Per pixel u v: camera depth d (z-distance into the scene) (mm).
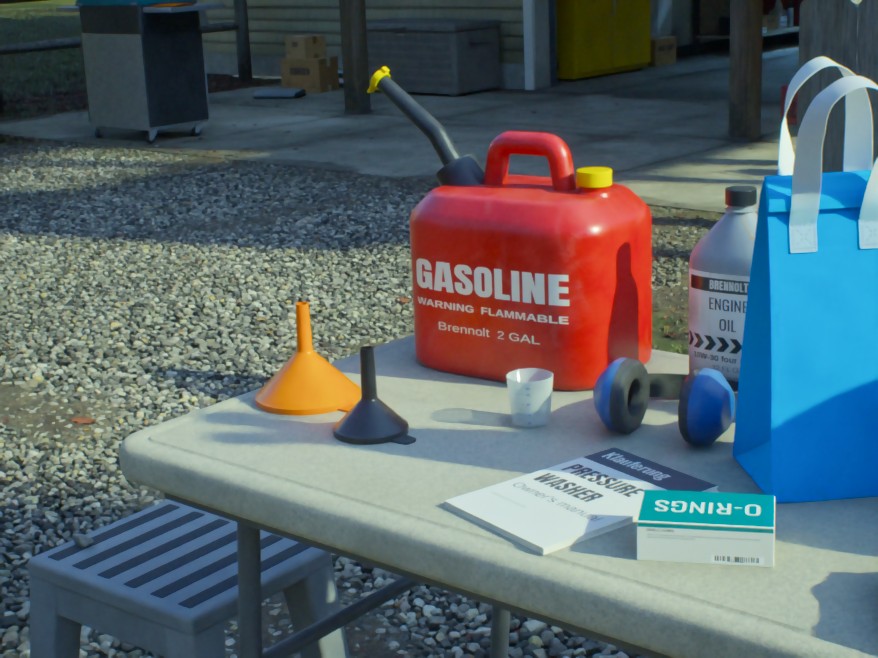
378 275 5521
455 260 1670
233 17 13807
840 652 1031
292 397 1599
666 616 1109
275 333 4800
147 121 9321
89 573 1980
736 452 1407
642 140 8645
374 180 7655
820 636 1058
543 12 11522
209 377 4323
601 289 1605
